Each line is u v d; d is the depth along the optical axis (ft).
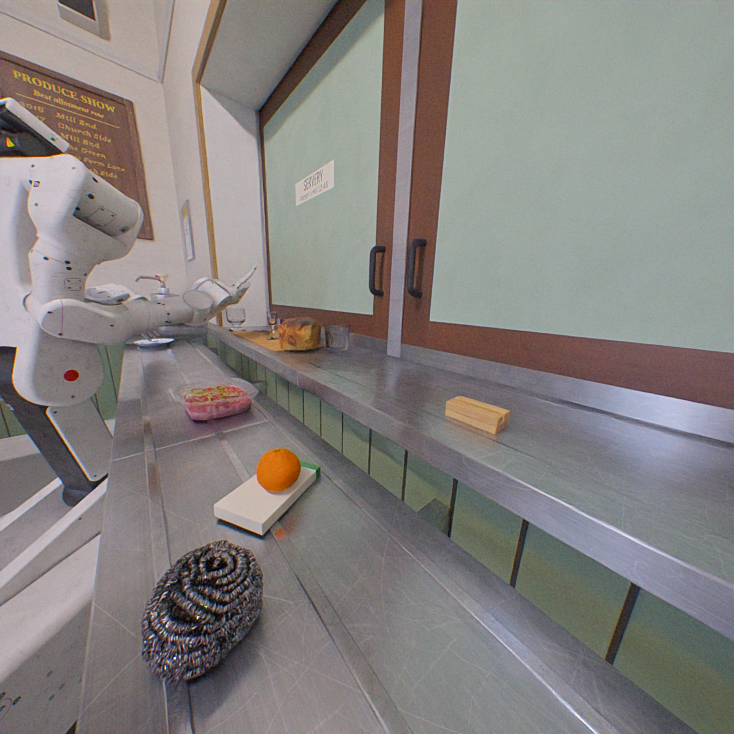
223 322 4.464
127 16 5.292
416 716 0.594
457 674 0.665
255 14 2.724
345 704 0.607
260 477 1.125
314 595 0.817
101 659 0.662
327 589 0.845
